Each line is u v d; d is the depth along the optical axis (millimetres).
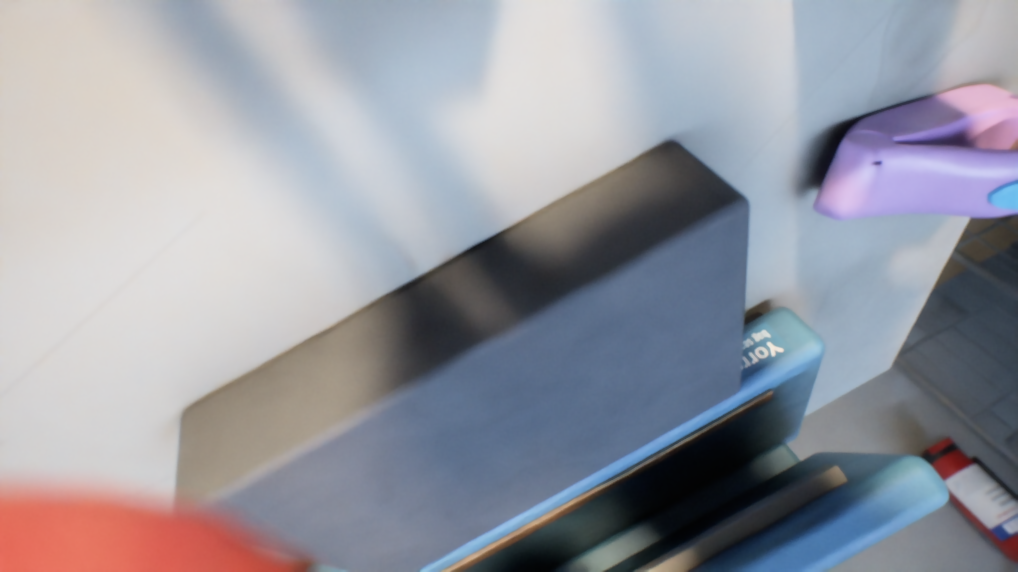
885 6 191
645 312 185
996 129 229
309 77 134
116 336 164
